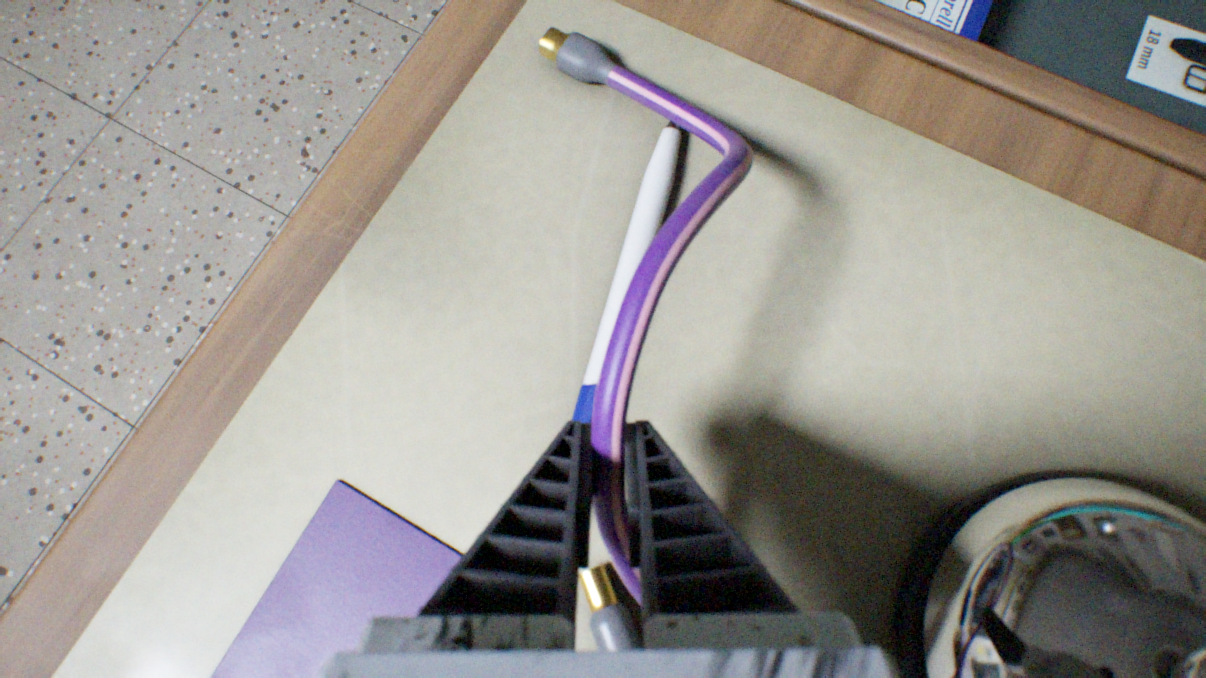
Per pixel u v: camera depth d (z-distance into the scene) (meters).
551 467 0.155
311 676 0.205
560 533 0.136
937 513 0.208
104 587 0.218
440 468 0.221
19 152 1.361
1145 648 0.150
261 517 0.220
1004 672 0.161
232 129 1.347
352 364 0.232
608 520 0.166
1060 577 0.162
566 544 0.126
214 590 0.214
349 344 0.234
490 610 0.121
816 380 0.221
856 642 0.100
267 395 0.230
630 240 0.229
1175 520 0.168
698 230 0.167
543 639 0.101
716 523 0.133
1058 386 0.216
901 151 0.241
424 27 1.386
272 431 0.227
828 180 0.240
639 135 0.249
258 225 1.287
